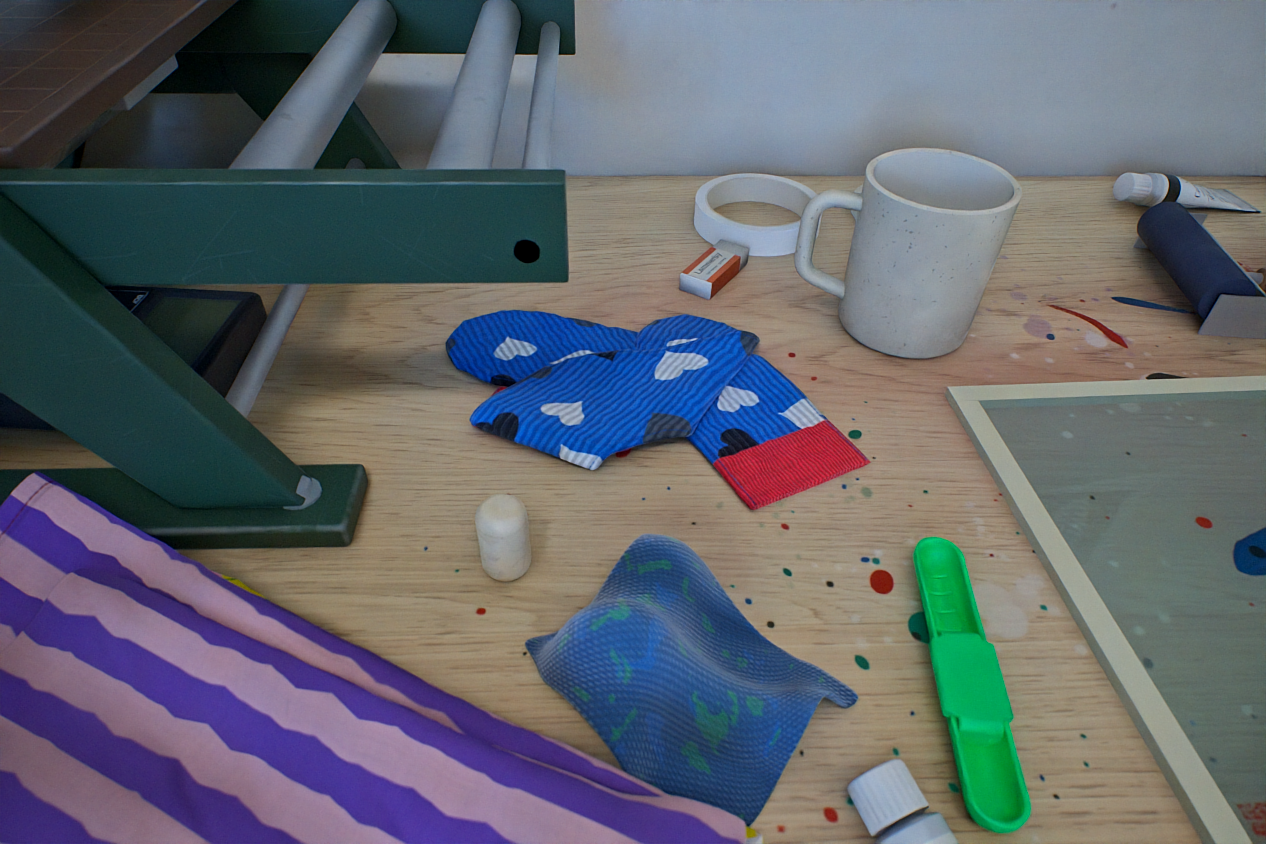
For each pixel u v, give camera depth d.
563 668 0.286
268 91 0.525
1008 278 0.543
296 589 0.341
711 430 0.415
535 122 0.374
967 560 0.360
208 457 0.333
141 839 0.241
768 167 0.655
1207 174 0.676
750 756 0.283
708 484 0.392
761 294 0.522
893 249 0.431
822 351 0.476
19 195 0.273
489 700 0.305
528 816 0.235
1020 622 0.336
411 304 0.504
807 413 0.427
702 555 0.359
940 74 0.611
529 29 0.496
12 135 0.283
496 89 0.378
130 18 0.388
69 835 0.242
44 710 0.279
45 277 0.276
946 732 0.299
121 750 0.267
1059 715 0.305
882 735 0.298
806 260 0.474
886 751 0.293
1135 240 0.587
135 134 0.615
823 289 0.486
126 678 0.287
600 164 0.647
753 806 0.277
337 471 0.374
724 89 0.612
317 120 0.348
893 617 0.337
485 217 0.286
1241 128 0.651
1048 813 0.278
